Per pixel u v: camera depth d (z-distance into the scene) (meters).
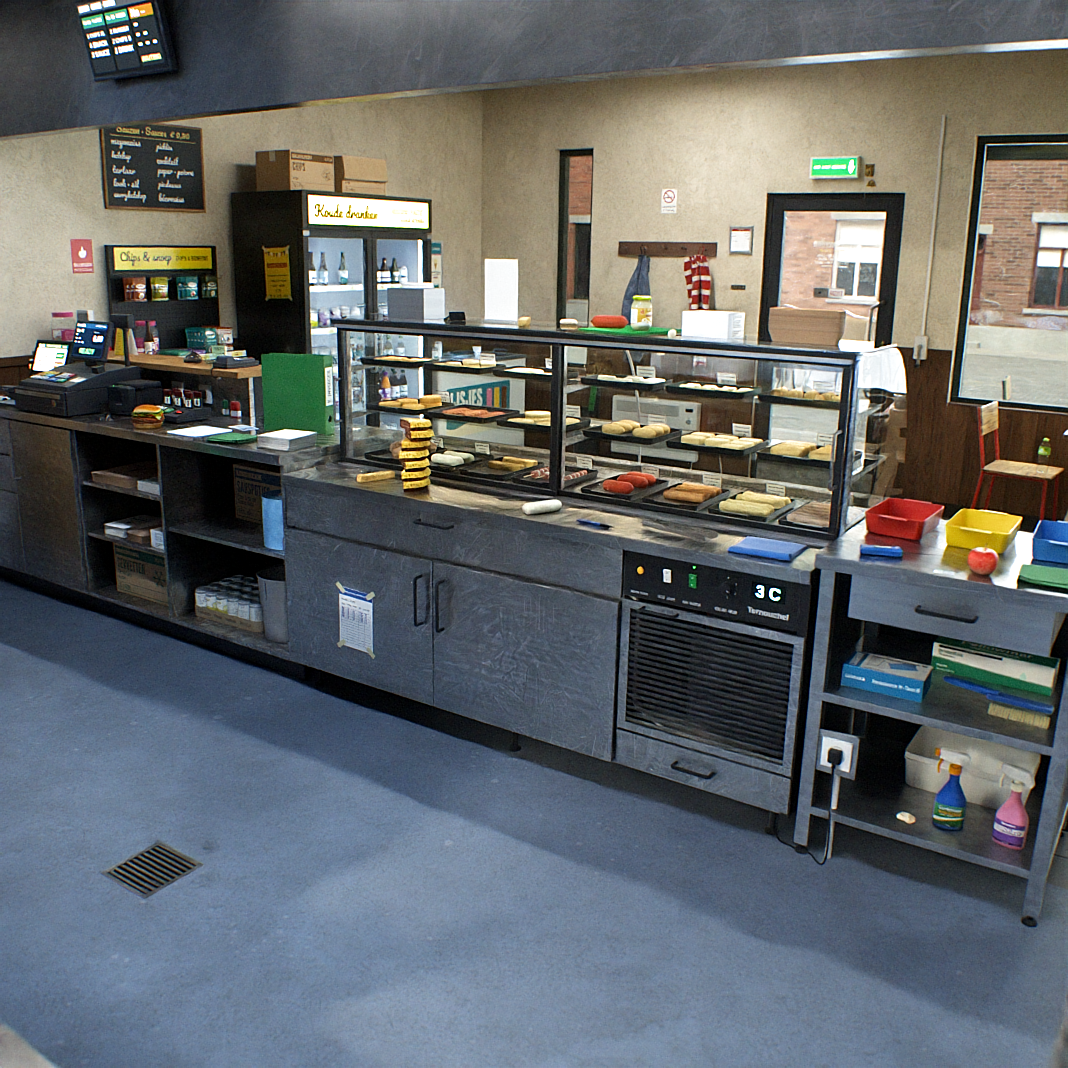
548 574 3.216
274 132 6.481
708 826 3.070
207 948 2.478
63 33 4.359
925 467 6.846
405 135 7.492
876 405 3.071
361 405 7.034
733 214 7.219
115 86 4.235
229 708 3.805
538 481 3.618
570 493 3.451
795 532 3.036
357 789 3.249
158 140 5.775
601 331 3.296
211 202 6.170
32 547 4.872
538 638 3.267
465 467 3.847
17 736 3.538
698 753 3.043
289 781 3.289
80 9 4.069
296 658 3.943
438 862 2.865
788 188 6.964
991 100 6.152
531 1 3.091
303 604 3.856
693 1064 2.142
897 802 2.902
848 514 2.980
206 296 6.157
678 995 2.351
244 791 3.220
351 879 2.776
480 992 2.352
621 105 7.513
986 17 2.423
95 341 4.766
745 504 3.326
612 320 3.396
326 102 3.689
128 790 3.205
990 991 2.361
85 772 3.307
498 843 2.965
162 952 2.457
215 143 6.121
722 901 2.706
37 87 4.536
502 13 3.155
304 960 2.447
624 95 7.483
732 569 2.842
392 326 3.688
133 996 2.303
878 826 2.778
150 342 5.666
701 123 7.206
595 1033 2.229
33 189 5.223
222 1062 2.119
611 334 3.196
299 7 3.598
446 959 2.464
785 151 6.921
